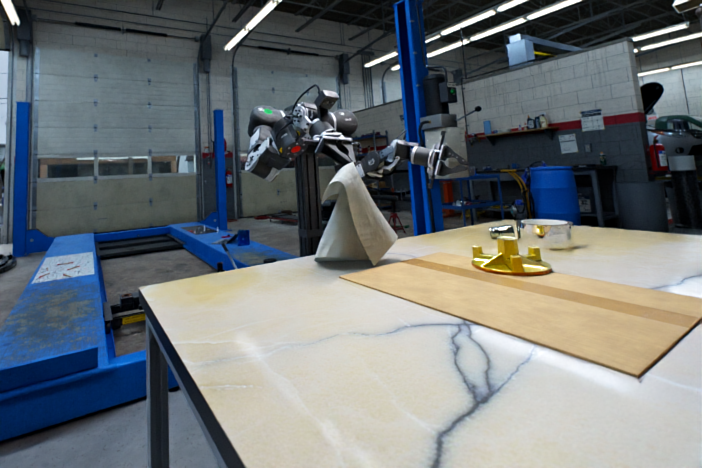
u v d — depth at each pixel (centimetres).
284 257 346.0
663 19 1194.0
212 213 669.9
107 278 380.8
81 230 703.6
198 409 35.0
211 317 52.5
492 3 888.4
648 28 1271.4
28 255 531.4
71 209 700.0
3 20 658.2
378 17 1060.0
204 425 36.6
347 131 130.1
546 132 576.8
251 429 28.9
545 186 462.0
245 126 891.5
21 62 696.1
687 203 484.0
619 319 44.3
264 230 655.2
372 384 34.1
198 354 41.6
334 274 71.2
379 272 69.8
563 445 25.6
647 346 37.7
